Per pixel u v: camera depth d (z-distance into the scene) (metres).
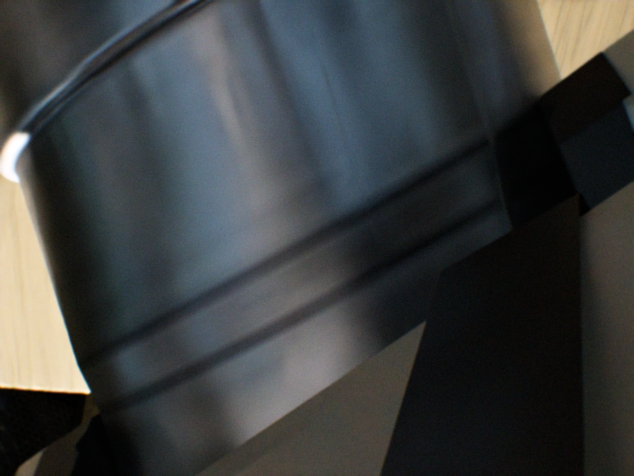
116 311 0.115
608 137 0.107
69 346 0.283
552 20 0.231
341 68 0.106
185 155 0.107
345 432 0.074
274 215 0.105
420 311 0.107
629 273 0.066
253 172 0.105
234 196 0.106
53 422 1.326
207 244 0.107
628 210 0.071
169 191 0.108
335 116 0.105
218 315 0.108
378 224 0.106
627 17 0.232
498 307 0.067
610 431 0.057
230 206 0.106
